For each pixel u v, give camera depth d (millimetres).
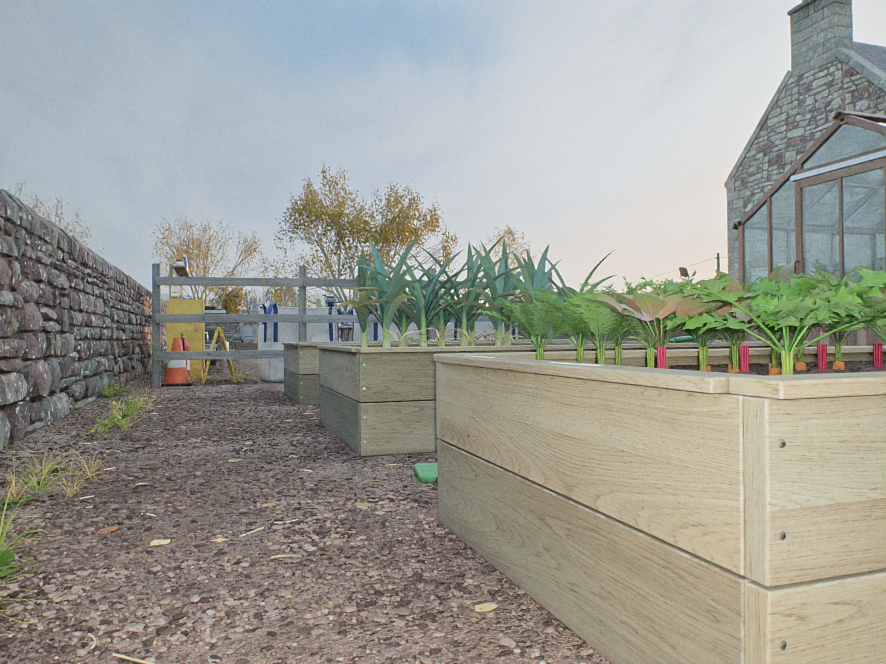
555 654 1089
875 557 797
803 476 765
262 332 7585
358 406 2926
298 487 2314
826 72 18074
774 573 752
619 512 1027
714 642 830
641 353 2020
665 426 921
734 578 799
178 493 2212
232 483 2384
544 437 1262
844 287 1004
